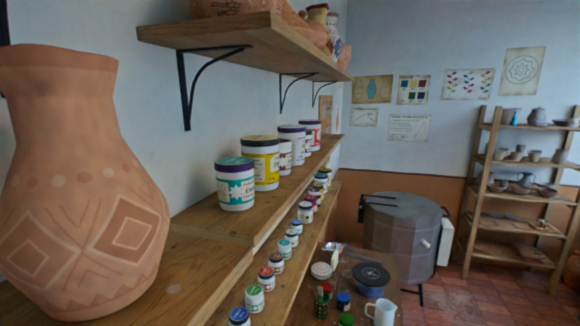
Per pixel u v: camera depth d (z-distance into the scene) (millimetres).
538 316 2275
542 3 2288
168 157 526
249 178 562
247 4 420
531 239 2782
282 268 866
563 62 2342
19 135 206
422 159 2923
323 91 1953
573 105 2396
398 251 2258
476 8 2439
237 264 324
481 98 2604
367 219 2468
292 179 788
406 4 2603
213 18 384
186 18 541
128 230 226
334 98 2476
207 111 634
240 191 555
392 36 2712
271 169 678
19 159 207
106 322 241
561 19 2275
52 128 204
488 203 2825
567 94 2390
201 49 501
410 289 2605
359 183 3223
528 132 2554
